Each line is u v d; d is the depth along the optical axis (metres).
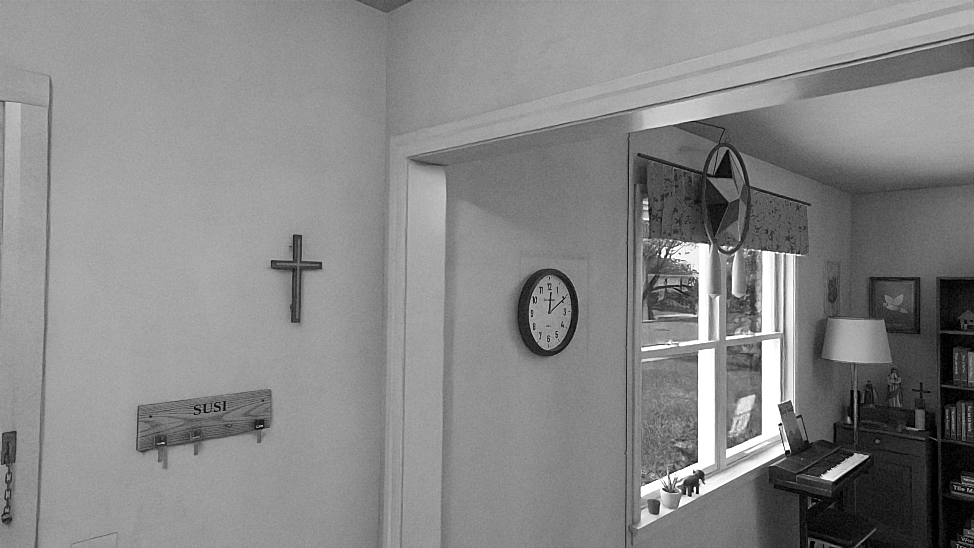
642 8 1.077
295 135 1.415
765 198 3.319
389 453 1.529
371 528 1.563
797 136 2.875
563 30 1.196
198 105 1.263
